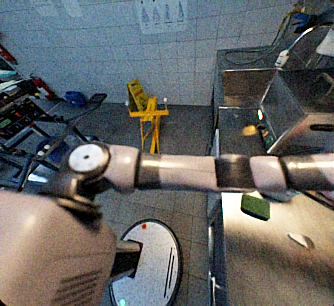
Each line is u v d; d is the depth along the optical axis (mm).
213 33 1623
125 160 270
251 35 1574
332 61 897
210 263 981
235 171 289
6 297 138
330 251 461
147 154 305
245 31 1558
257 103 1386
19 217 166
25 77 2822
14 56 2491
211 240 1059
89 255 241
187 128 2117
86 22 1823
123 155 276
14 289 144
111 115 2560
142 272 934
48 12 1844
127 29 1774
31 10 1876
